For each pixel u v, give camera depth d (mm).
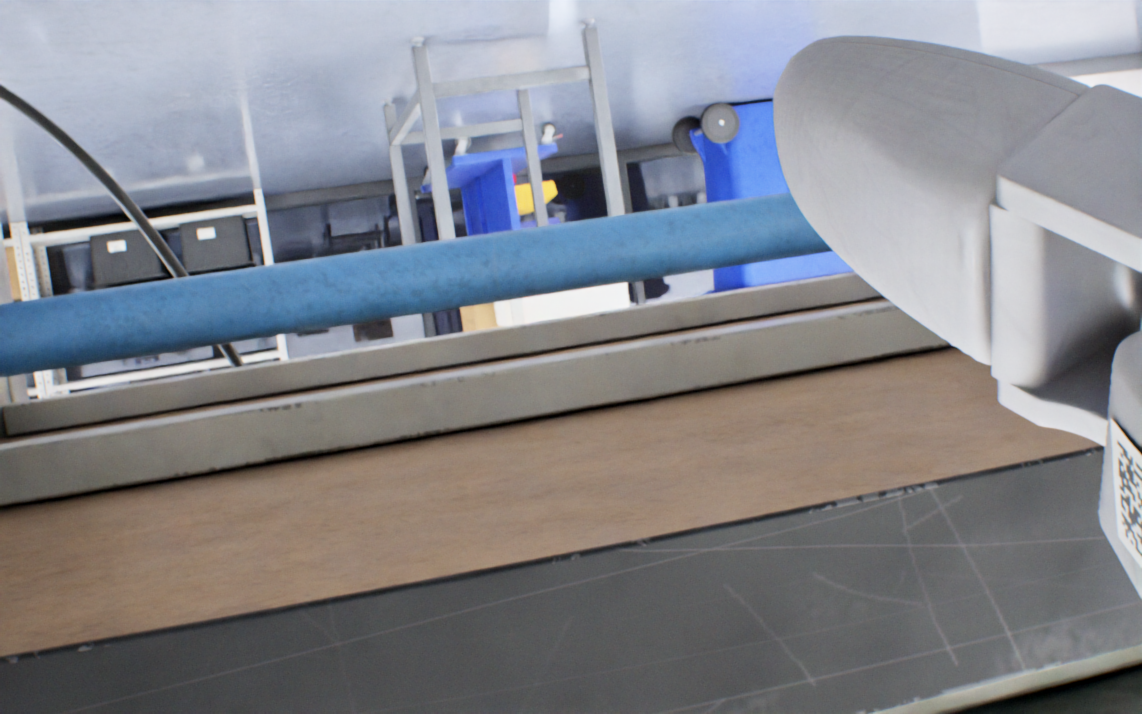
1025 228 100
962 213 103
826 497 269
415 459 428
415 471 400
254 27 3232
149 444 459
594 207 10496
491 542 275
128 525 372
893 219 111
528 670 247
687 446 369
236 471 467
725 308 911
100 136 4594
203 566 293
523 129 4881
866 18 4499
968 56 111
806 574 258
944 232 106
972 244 104
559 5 3533
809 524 258
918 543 263
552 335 886
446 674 243
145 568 301
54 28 2904
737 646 255
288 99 4436
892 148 109
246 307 441
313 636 238
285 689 237
